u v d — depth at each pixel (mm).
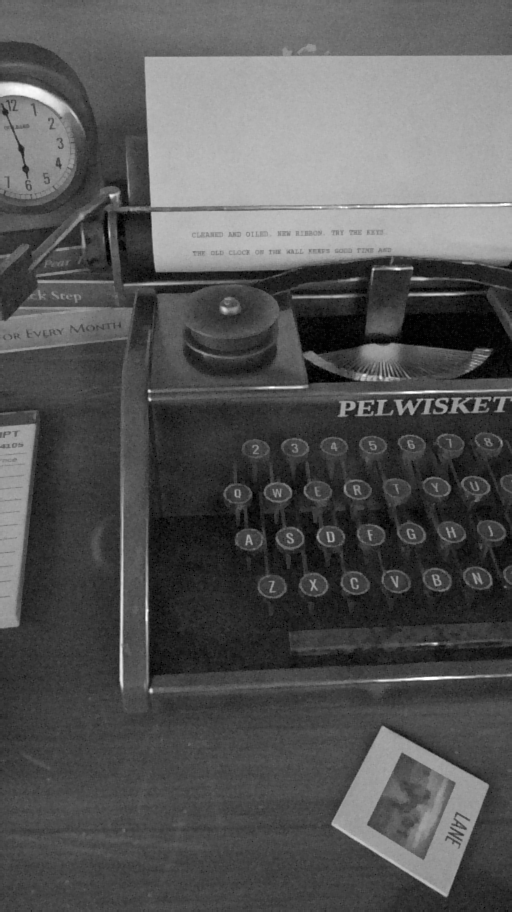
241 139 399
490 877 286
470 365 404
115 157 619
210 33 557
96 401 502
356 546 392
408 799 305
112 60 568
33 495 435
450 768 314
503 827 300
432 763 316
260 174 403
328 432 370
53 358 539
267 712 335
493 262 430
